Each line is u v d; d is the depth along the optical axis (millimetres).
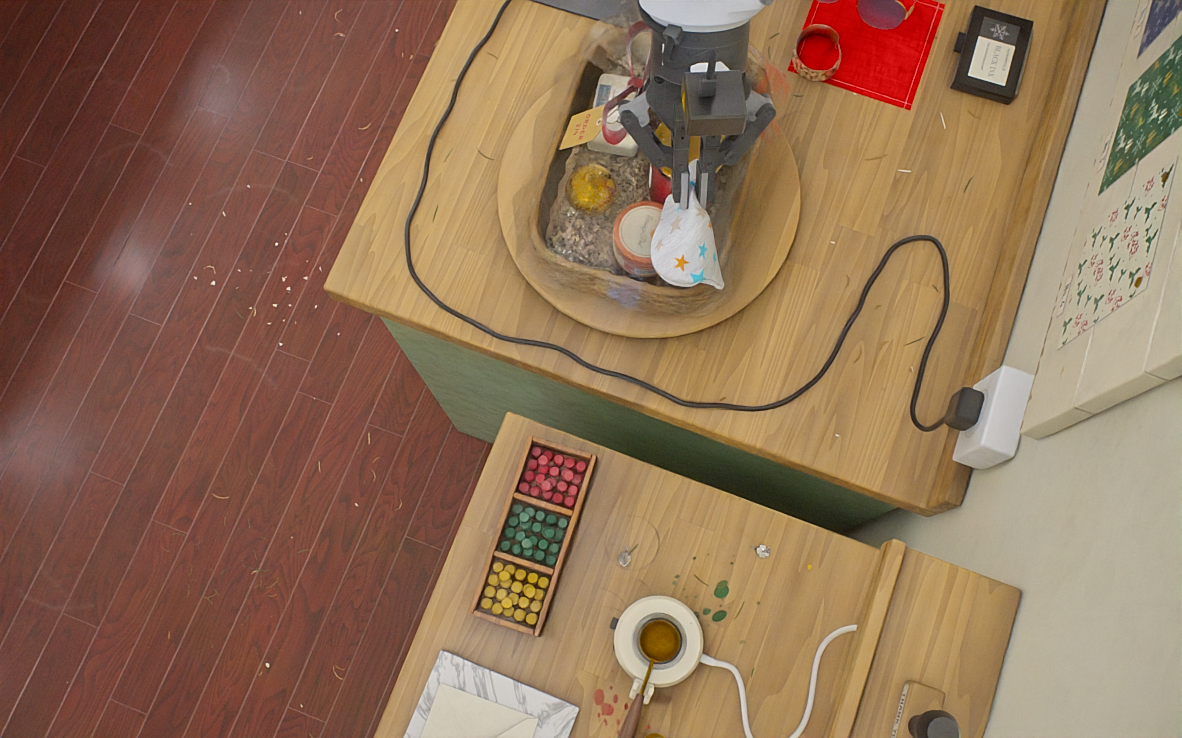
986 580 831
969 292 1209
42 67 2312
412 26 2329
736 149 856
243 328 2149
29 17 2346
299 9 2344
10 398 2116
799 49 1292
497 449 1217
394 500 2054
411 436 2087
